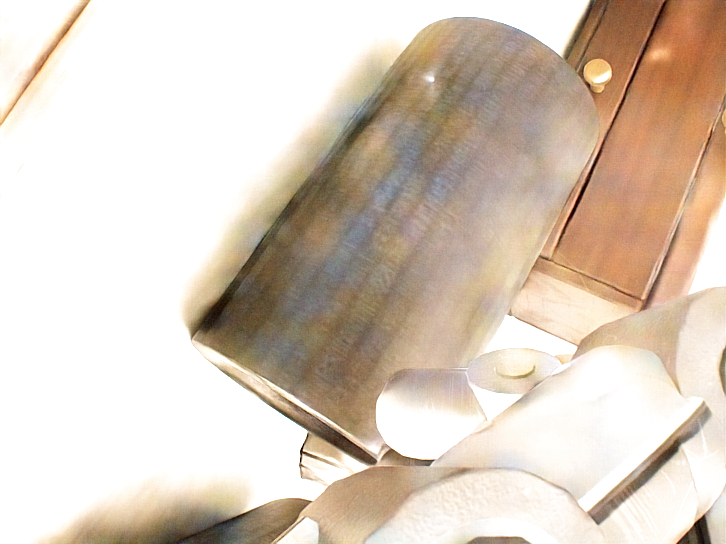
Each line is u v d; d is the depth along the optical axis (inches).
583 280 13.13
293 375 5.48
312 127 7.35
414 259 5.93
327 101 7.40
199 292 6.75
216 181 6.29
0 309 4.82
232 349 5.73
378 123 6.73
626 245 13.09
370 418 5.55
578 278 13.18
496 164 6.39
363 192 6.23
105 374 5.95
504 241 6.39
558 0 13.27
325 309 5.71
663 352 2.21
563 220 13.68
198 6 5.38
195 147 5.85
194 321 6.87
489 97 6.58
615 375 2.16
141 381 6.46
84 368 5.67
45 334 5.12
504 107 6.57
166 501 7.72
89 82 5.44
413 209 6.08
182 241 6.21
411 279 5.88
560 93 6.86
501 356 4.17
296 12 6.28
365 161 6.45
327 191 6.44
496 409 3.79
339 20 6.95
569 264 13.35
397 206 6.09
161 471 7.38
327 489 2.40
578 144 7.12
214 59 5.59
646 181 13.39
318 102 7.25
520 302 17.11
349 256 5.91
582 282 13.12
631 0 14.91
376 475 2.20
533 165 6.60
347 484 2.24
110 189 5.17
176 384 7.01
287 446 10.21
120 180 5.22
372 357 5.63
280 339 5.63
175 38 5.32
